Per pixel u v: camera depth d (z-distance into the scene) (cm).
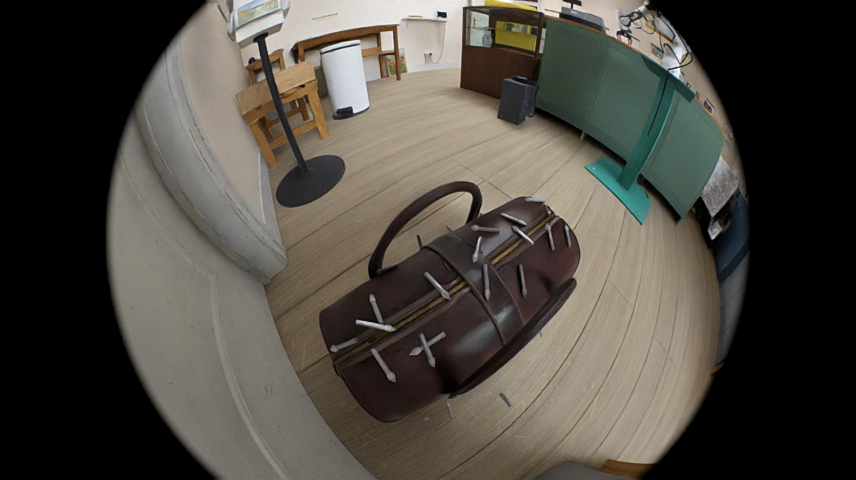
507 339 24.3
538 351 41.2
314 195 74.3
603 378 32.3
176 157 14.4
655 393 19.3
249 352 25.7
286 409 22.9
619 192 76.7
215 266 29.0
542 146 99.4
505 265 27.1
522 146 97.4
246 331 29.3
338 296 51.5
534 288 26.5
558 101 108.3
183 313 12.8
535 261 27.7
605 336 39.8
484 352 23.3
